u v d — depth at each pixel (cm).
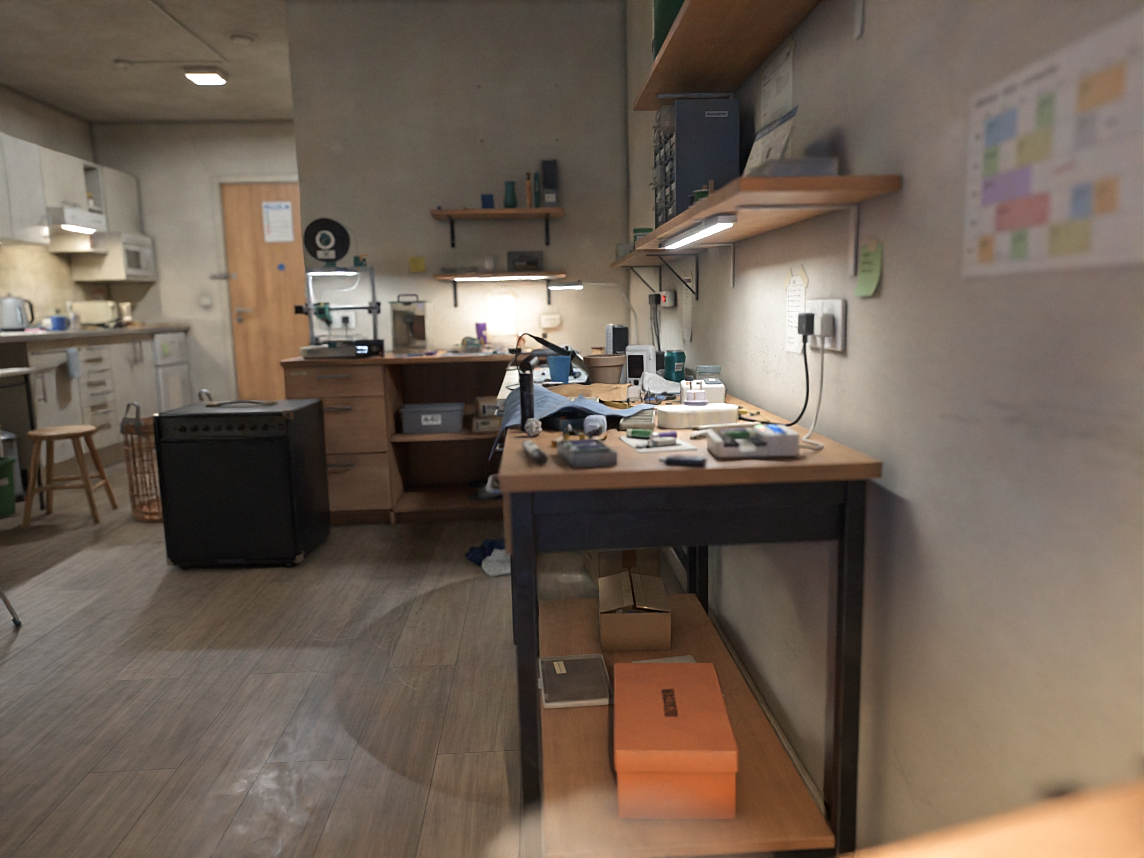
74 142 592.9
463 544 335.3
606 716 161.2
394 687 209.6
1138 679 68.6
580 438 131.0
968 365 93.8
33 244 500.8
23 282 526.4
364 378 355.4
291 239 635.7
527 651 115.8
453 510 372.8
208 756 179.0
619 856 10.0
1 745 185.7
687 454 122.2
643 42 336.8
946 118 97.0
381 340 357.2
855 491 115.2
